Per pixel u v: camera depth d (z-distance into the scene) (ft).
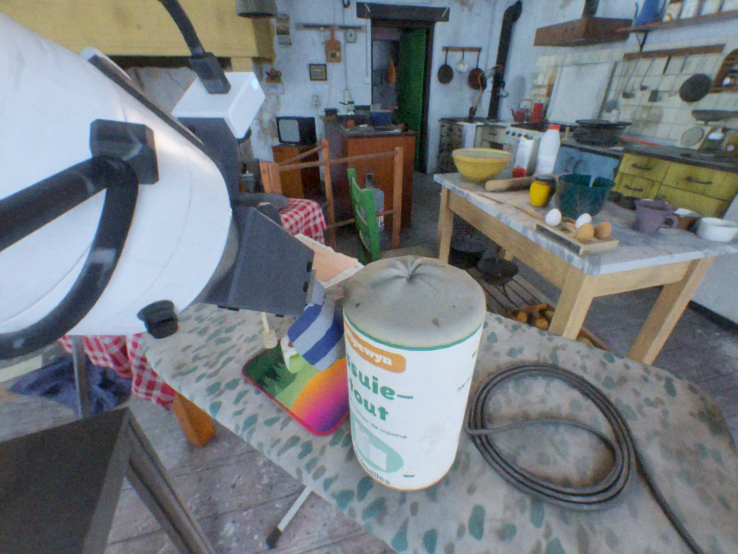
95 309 0.315
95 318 0.327
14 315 0.266
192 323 1.898
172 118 0.406
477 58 14.385
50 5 9.339
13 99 0.219
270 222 0.582
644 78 8.427
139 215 0.299
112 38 10.008
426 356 0.785
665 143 8.161
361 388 0.943
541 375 1.550
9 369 5.236
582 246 2.875
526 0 11.982
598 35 8.488
